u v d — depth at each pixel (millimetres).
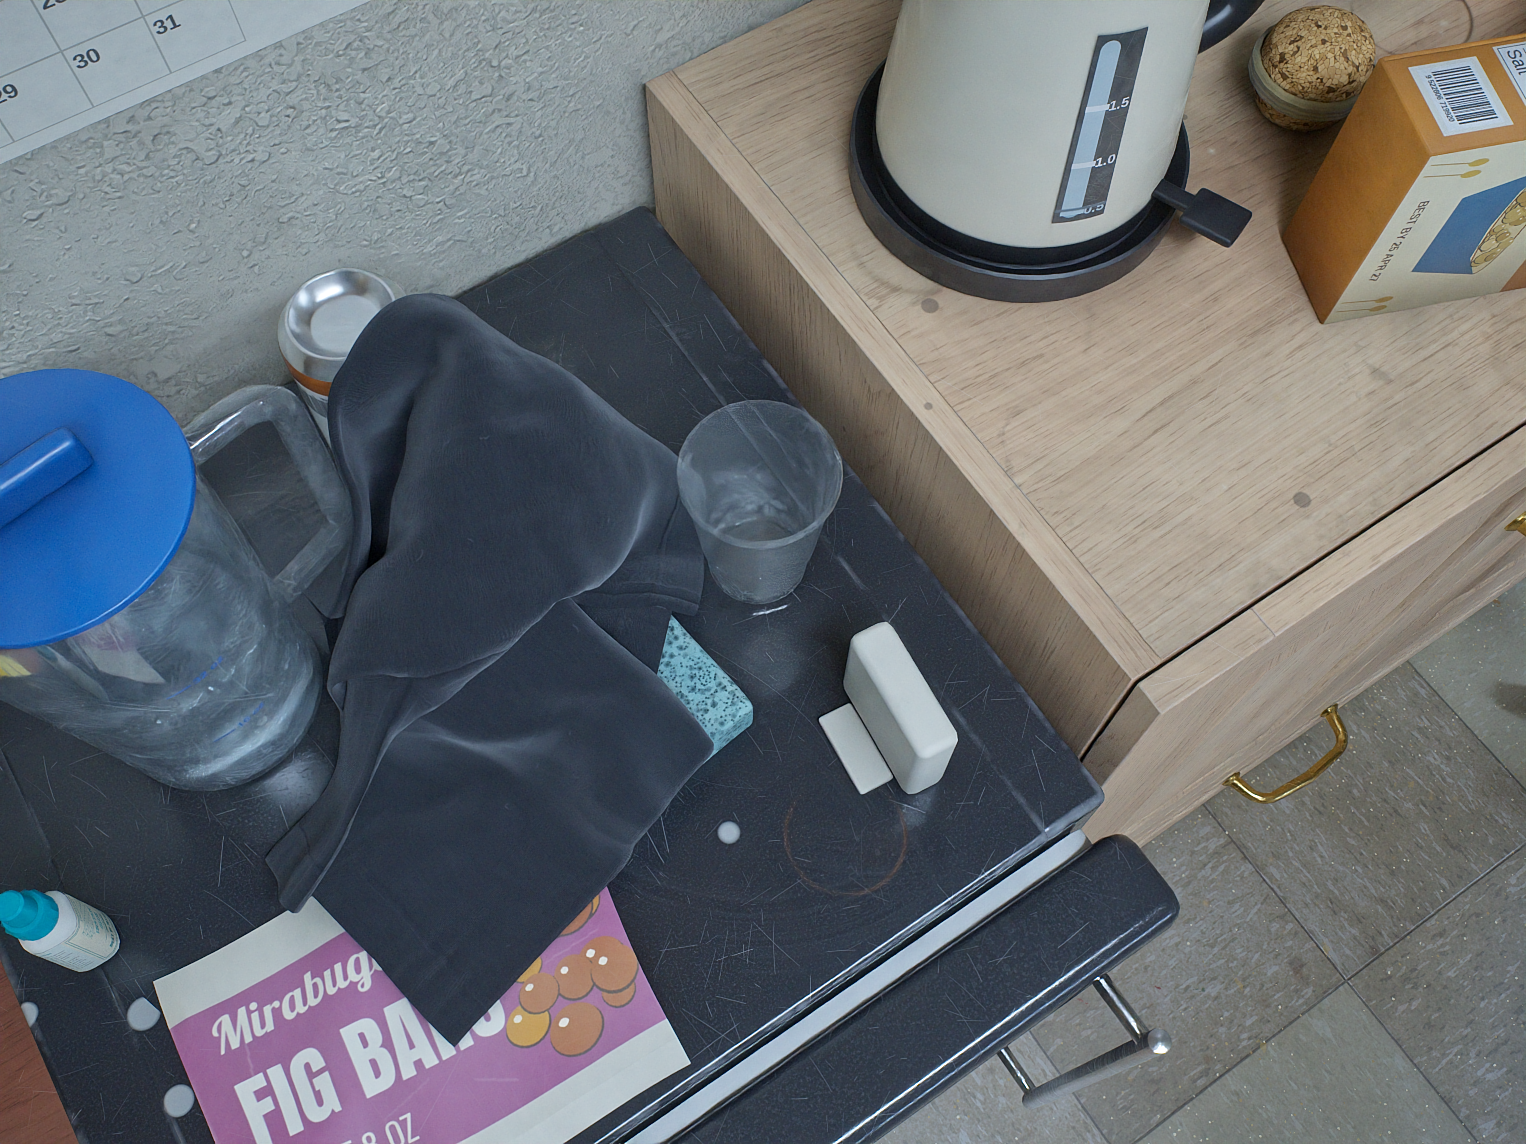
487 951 652
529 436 651
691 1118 650
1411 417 722
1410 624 1133
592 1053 637
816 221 770
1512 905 1518
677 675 695
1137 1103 1431
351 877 661
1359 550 692
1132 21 610
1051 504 699
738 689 694
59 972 659
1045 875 698
